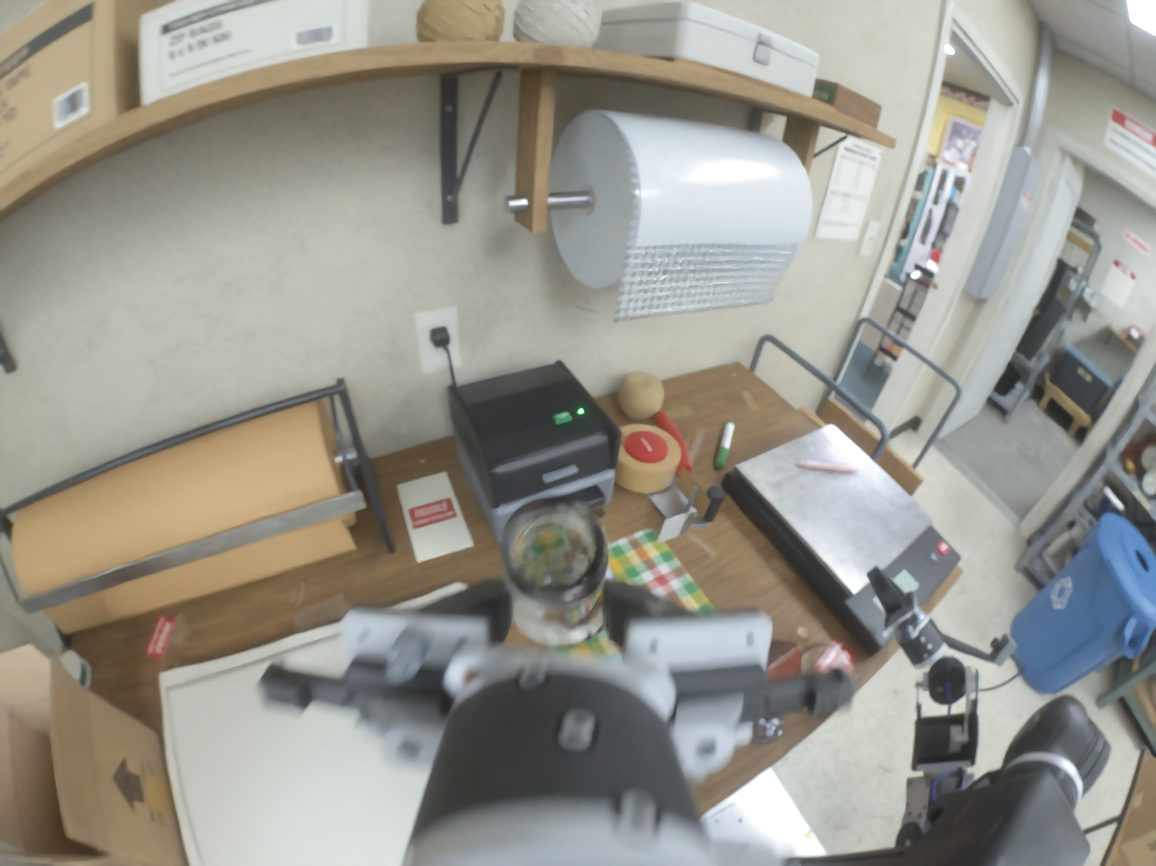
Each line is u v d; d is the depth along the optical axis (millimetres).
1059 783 168
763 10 551
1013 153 1201
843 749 1217
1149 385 1095
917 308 2745
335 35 230
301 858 304
